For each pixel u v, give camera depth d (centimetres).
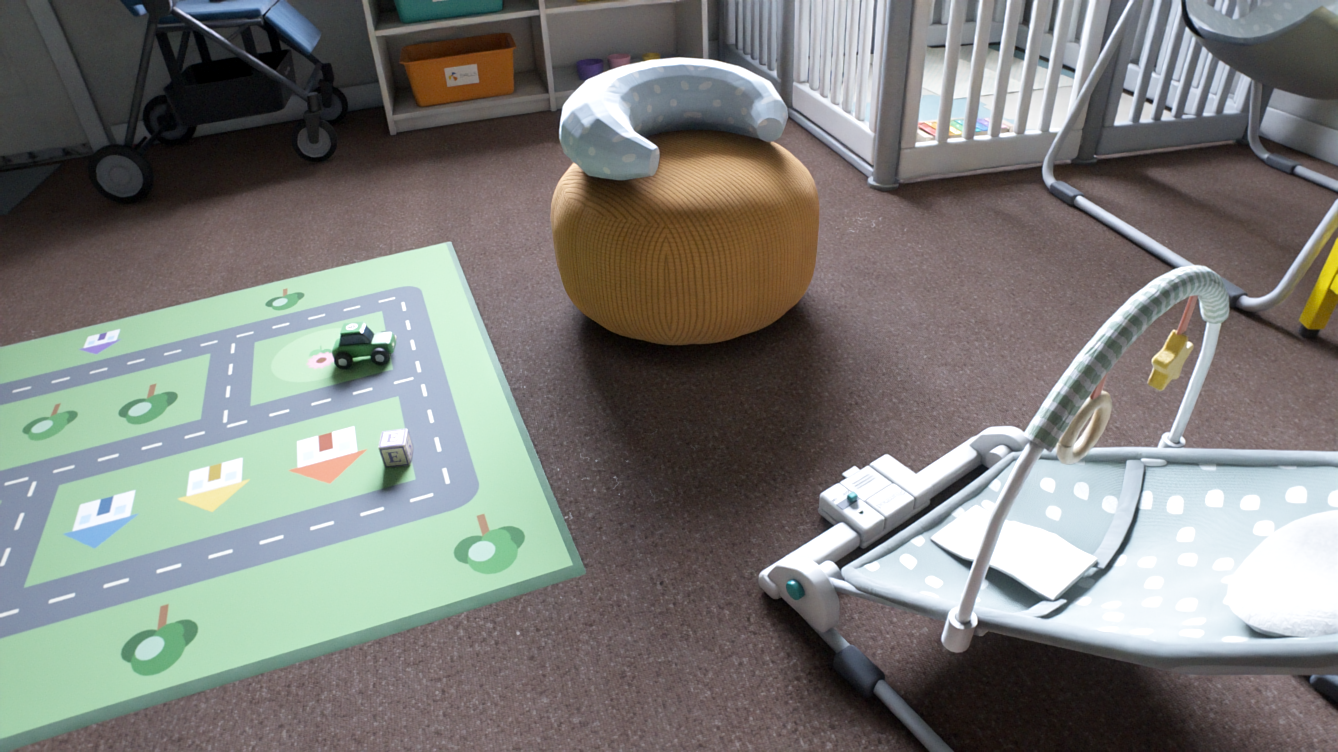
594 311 131.0
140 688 83.9
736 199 120.4
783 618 90.9
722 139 135.5
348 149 233.0
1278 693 78.2
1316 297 128.8
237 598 94.6
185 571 98.3
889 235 169.6
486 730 80.4
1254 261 156.1
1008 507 59.0
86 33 230.9
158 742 79.0
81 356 143.0
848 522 98.6
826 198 186.5
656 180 122.9
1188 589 67.9
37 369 139.9
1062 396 56.4
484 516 105.5
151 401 129.8
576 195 126.7
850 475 104.6
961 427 117.1
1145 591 72.5
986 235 168.5
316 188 208.1
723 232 118.5
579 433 119.8
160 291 164.3
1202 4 153.6
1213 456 77.7
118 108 245.3
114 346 145.4
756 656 86.9
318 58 255.2
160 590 95.7
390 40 253.9
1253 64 139.4
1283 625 52.2
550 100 248.9
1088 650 57.7
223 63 232.8
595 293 127.8
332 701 83.3
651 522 104.3
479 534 102.8
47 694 83.3
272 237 183.7
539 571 97.4
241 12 200.6
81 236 192.4
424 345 140.4
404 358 137.3
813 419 120.2
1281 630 52.2
